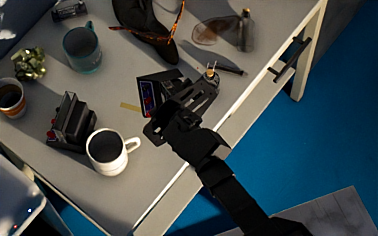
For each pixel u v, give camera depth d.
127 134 1.618
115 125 1.632
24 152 1.638
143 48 1.710
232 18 1.708
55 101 1.684
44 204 1.468
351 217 1.445
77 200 1.568
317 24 1.924
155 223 2.060
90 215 1.548
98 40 1.642
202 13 1.727
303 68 2.162
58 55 1.738
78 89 1.688
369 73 2.385
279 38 1.665
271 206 2.241
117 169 1.540
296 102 2.380
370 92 2.355
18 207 1.389
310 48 2.042
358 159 2.263
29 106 1.689
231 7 1.721
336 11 2.103
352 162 2.262
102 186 1.573
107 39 1.736
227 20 1.707
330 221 1.448
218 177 1.145
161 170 1.568
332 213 1.454
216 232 2.232
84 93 1.681
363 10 2.492
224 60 1.662
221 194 1.128
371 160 2.255
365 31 2.455
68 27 1.769
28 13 1.751
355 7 2.308
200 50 1.683
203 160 1.170
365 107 2.335
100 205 1.554
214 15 1.719
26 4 1.721
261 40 1.670
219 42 1.685
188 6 1.741
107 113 1.649
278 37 1.666
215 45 1.683
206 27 1.707
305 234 1.047
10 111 1.621
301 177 2.266
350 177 2.242
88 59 1.632
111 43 1.729
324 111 2.351
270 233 1.049
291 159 2.297
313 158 2.287
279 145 2.324
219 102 1.617
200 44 1.690
